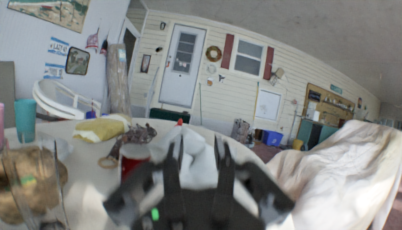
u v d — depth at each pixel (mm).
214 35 3808
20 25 616
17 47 663
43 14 797
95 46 1750
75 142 438
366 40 1562
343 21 1563
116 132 585
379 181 474
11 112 646
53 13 908
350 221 427
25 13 611
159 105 3943
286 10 2153
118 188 101
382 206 461
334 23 1775
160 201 94
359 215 426
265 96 4071
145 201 282
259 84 4020
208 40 3825
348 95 4245
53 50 1100
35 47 861
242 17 3085
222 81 3934
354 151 701
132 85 3866
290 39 3396
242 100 4049
